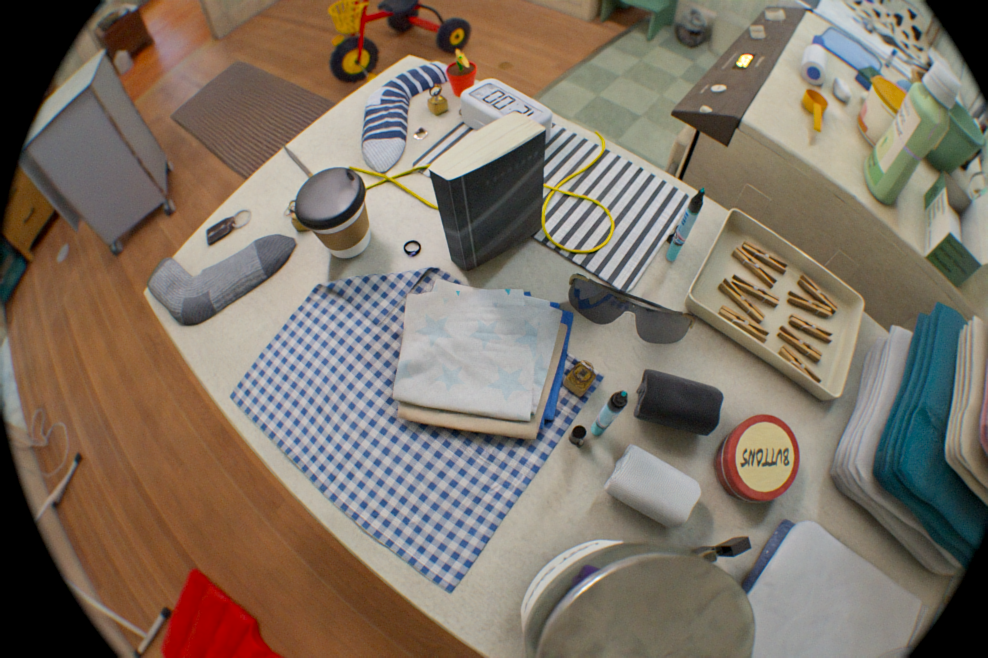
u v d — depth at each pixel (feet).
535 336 1.713
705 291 1.828
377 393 1.663
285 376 1.686
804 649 1.078
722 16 6.892
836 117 2.044
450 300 1.778
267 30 8.165
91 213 4.614
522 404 1.581
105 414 4.393
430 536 1.447
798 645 1.089
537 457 1.566
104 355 4.761
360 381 1.682
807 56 2.109
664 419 1.484
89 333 4.908
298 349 1.735
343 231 1.705
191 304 1.747
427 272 1.869
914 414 1.103
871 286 2.045
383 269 1.887
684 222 1.662
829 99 2.122
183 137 6.611
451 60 7.030
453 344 1.699
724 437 1.573
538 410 1.607
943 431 1.038
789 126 1.960
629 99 6.564
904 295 1.885
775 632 1.126
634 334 1.760
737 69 2.289
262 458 1.547
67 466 3.996
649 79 6.832
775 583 1.196
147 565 3.609
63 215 4.274
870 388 1.511
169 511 3.950
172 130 6.761
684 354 1.723
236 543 3.881
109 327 4.952
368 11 8.096
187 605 3.313
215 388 1.659
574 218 1.976
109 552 3.581
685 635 0.752
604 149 2.160
